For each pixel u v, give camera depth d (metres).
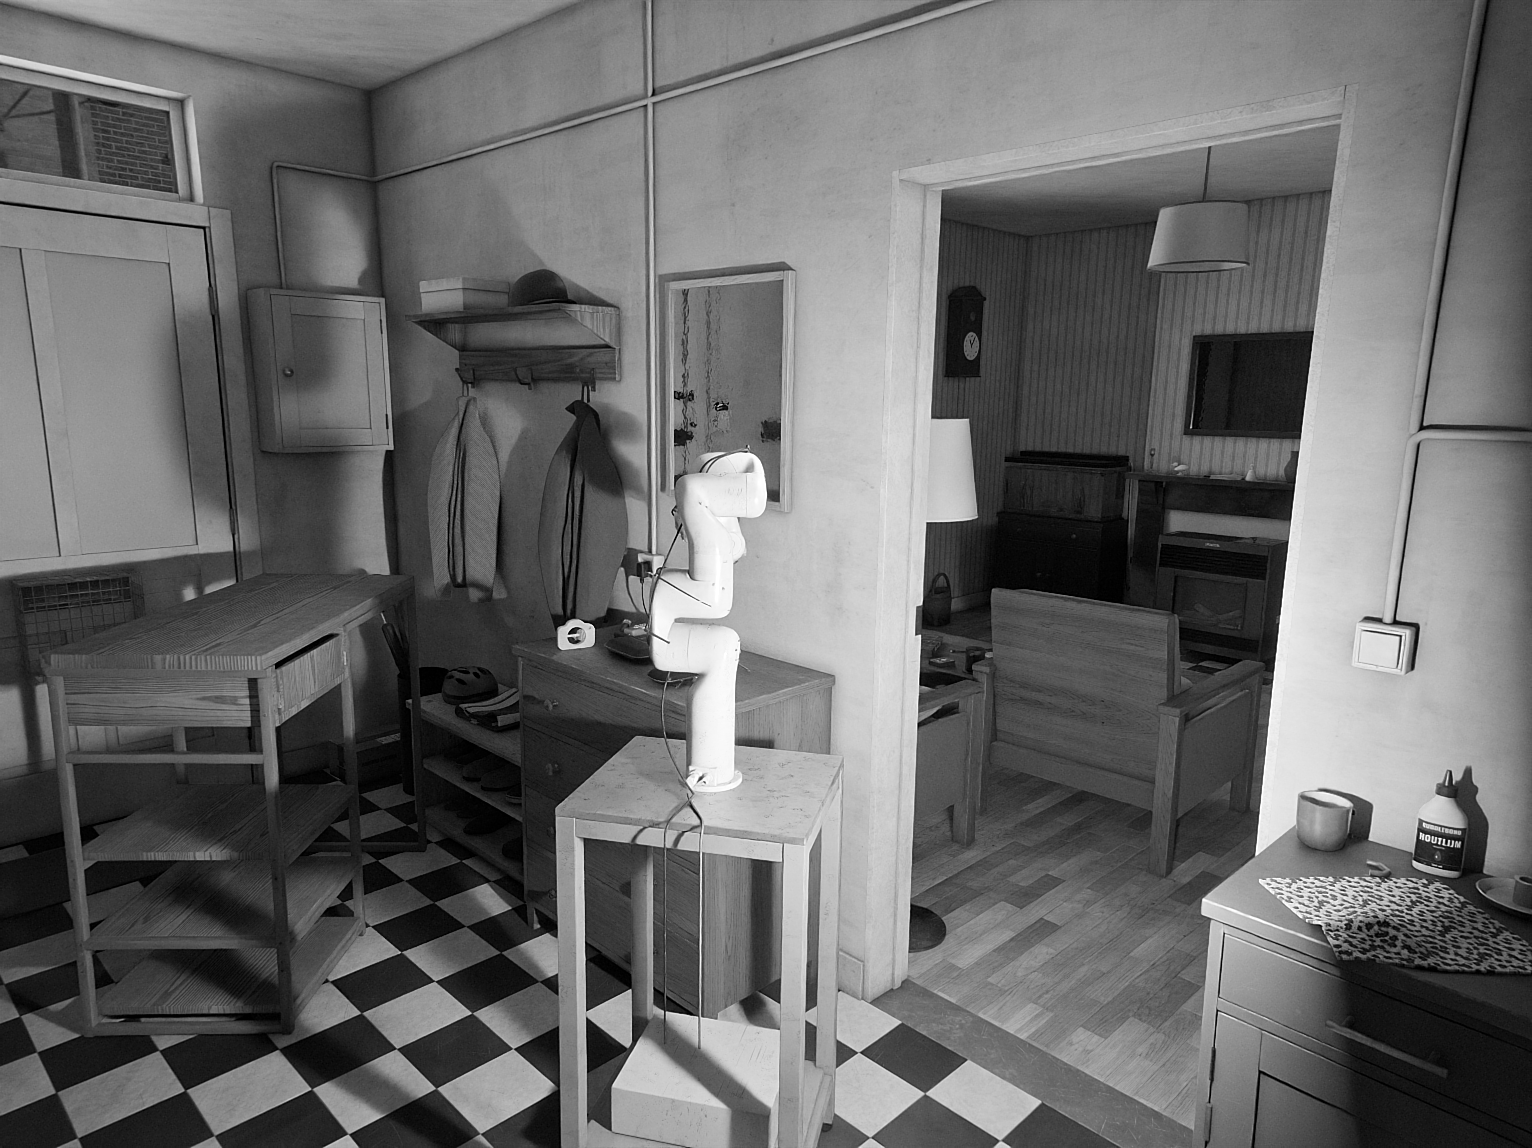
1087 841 3.749
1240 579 6.032
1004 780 4.317
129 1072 2.465
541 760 2.933
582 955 1.939
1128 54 1.957
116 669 2.416
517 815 3.291
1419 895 1.616
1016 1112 2.349
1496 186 1.592
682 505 1.889
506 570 3.818
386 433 4.155
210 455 3.882
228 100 3.769
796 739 2.623
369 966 2.893
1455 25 1.607
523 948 2.986
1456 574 1.683
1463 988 1.377
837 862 2.154
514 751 3.220
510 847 3.389
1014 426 7.810
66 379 3.558
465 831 3.580
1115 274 7.126
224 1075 2.451
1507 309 1.598
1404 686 1.755
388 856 3.555
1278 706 1.902
